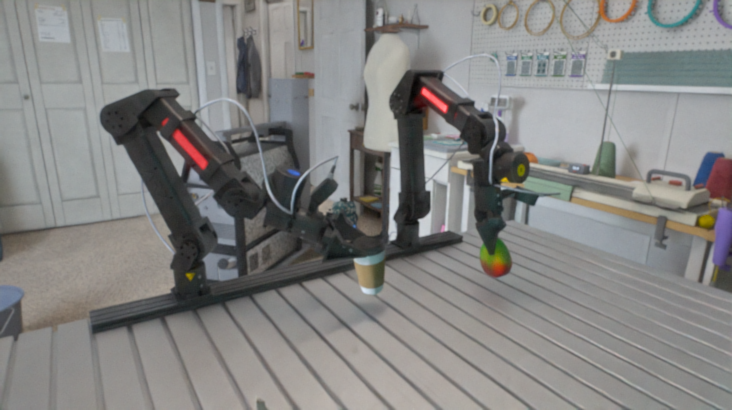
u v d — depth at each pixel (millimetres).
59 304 2349
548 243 1300
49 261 2872
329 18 3887
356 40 3552
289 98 2676
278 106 2711
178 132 809
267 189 812
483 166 932
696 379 719
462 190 2358
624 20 1999
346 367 733
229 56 6352
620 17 1959
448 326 859
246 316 881
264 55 5631
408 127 1108
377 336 822
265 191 824
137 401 649
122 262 2884
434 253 1211
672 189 1460
